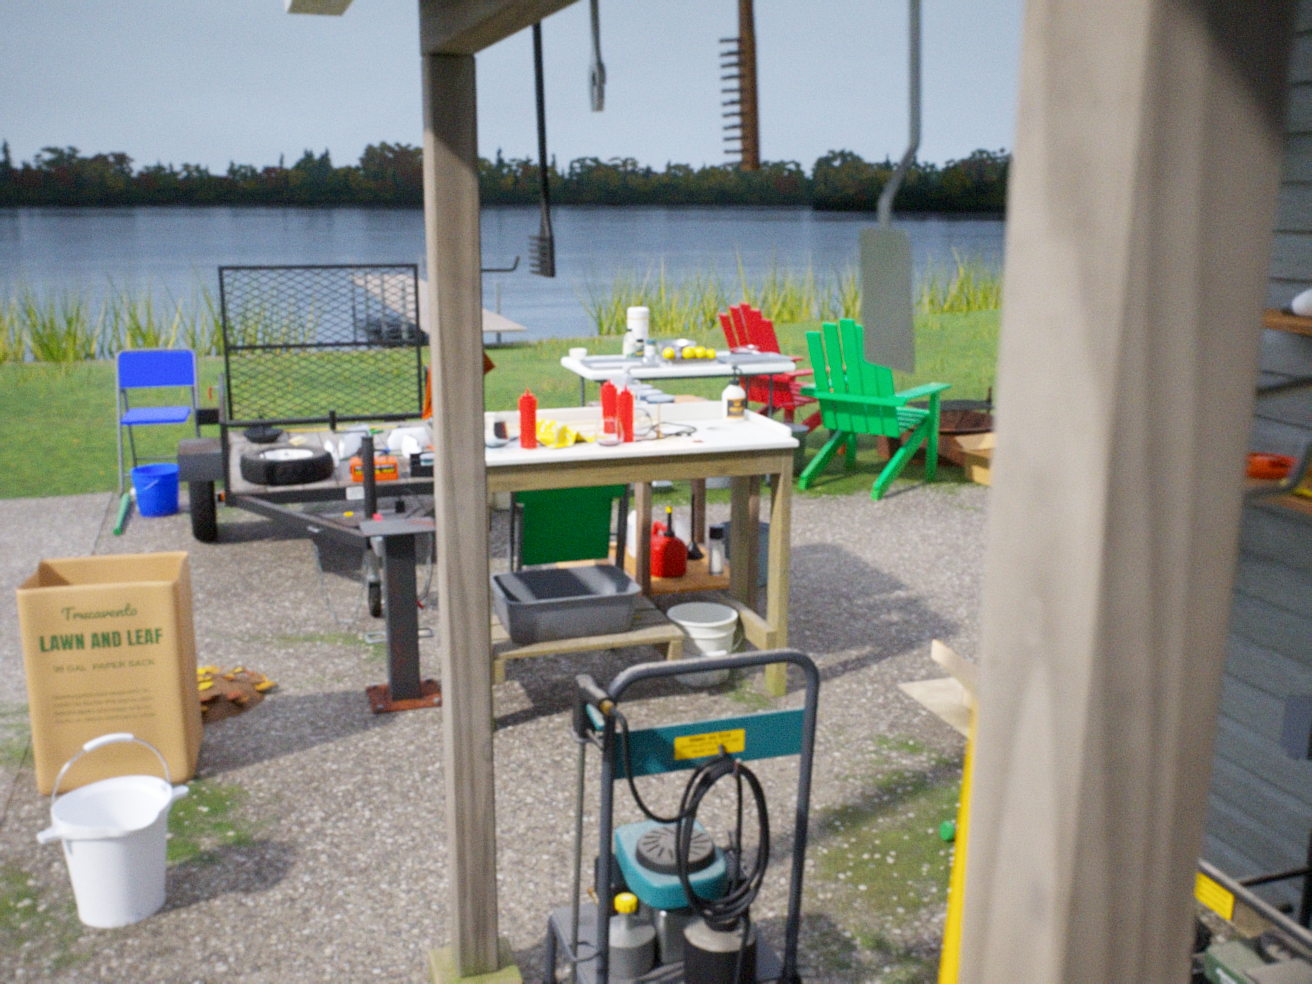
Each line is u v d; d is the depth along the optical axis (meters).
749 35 1.239
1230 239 0.583
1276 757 2.884
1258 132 0.575
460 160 2.366
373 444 5.040
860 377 7.294
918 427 7.602
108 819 3.177
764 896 3.181
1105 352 0.580
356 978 2.842
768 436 4.295
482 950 2.743
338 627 5.105
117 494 7.281
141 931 3.017
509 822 3.544
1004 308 0.650
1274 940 2.549
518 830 3.501
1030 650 0.649
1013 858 0.676
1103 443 0.588
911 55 0.973
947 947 0.797
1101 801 0.633
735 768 2.212
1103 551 0.600
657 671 2.179
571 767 3.883
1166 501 0.605
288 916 3.082
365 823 3.534
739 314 8.196
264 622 5.158
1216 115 0.566
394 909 3.115
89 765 3.692
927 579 5.776
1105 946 0.656
